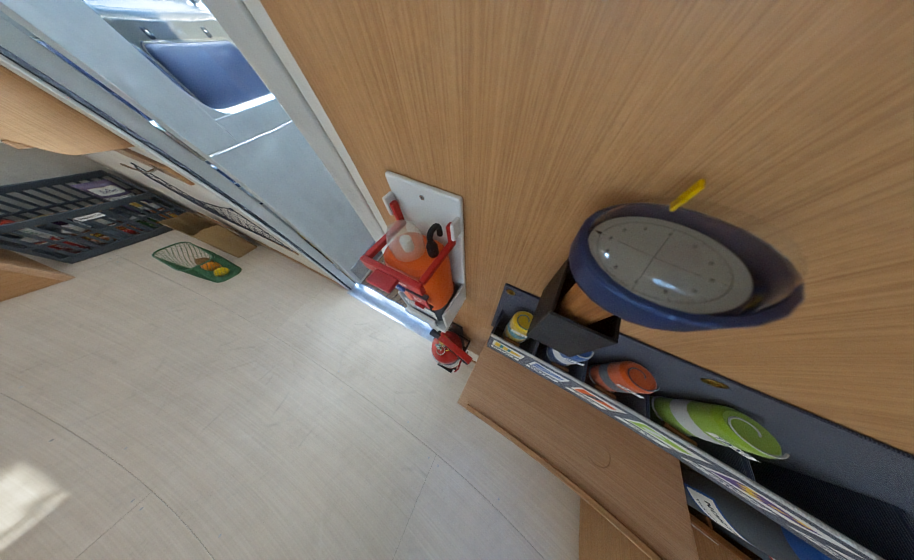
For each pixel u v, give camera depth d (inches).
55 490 45.12
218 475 43.40
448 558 36.91
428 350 52.97
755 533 16.17
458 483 40.48
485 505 39.20
